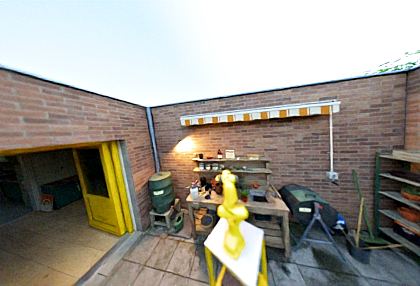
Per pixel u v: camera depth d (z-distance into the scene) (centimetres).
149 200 171.9
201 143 174.0
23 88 74.4
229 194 80.9
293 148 144.5
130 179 149.4
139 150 162.9
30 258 129.7
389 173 121.7
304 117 137.5
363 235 130.5
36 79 80.0
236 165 165.0
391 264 102.8
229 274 88.2
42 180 227.6
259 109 138.5
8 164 332.9
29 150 83.7
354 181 133.1
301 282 94.9
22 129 72.4
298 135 141.5
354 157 130.7
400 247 115.7
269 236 123.3
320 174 140.9
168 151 190.1
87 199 167.4
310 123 136.8
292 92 137.6
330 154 135.7
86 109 106.5
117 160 147.0
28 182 212.6
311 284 93.4
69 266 118.8
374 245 116.5
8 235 164.8
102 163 143.2
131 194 152.2
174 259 118.8
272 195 125.7
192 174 184.6
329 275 98.2
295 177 148.1
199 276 103.4
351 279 94.7
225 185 86.1
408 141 116.0
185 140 180.0
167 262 116.4
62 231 165.5
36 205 217.3
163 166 196.1
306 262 108.5
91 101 111.0
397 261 104.6
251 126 153.7
